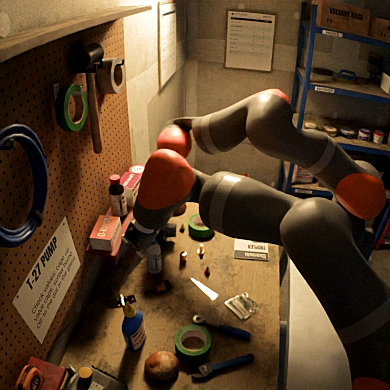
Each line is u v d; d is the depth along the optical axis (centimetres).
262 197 65.1
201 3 212.0
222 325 99.4
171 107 211.0
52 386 60.4
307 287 113.1
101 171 106.5
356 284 47.9
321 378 81.9
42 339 72.7
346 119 240.4
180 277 119.0
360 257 49.5
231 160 281.0
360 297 47.6
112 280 116.5
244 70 235.7
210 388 82.6
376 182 94.0
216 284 116.5
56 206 79.4
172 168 75.2
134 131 142.9
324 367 85.0
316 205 53.0
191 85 249.8
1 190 56.4
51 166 75.0
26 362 64.2
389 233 245.5
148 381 84.0
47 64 65.9
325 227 50.0
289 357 89.5
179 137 113.7
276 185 286.8
